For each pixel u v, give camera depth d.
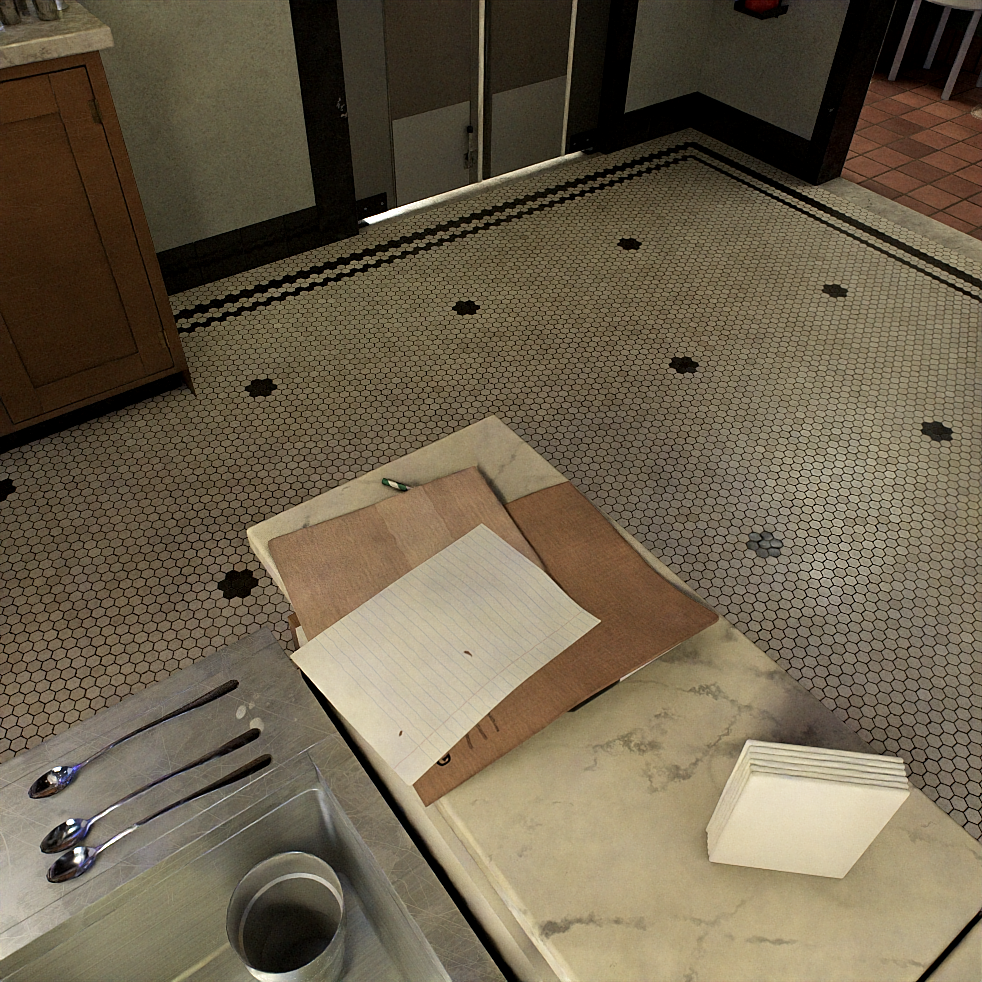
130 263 2.076
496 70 3.093
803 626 1.902
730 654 0.710
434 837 0.717
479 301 2.791
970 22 3.866
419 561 0.760
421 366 2.540
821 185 3.433
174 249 2.691
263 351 2.575
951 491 2.213
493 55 3.048
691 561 2.028
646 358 2.591
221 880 0.811
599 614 0.728
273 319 2.694
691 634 0.692
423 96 2.975
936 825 0.611
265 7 2.441
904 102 4.067
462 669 0.679
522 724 0.643
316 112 2.710
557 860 0.588
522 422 2.370
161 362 2.285
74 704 1.728
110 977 0.792
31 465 2.210
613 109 3.466
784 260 3.015
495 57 3.058
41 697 1.737
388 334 2.650
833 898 0.574
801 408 2.439
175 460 2.234
